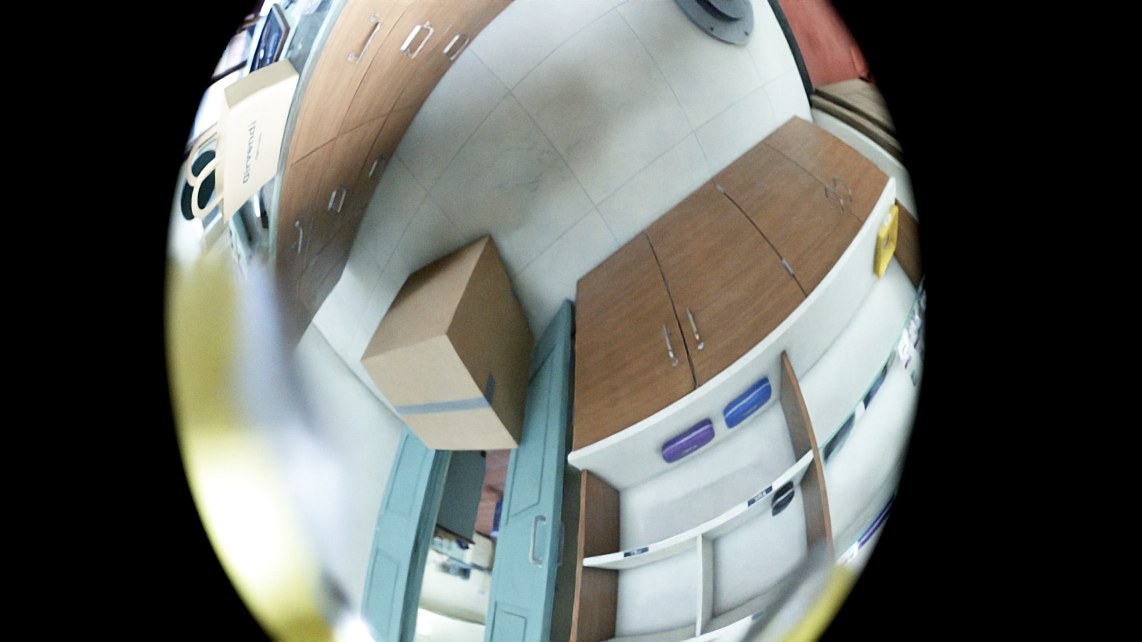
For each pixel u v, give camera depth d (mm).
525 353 1518
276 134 223
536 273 1457
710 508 574
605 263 1252
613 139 1057
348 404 2046
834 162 358
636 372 778
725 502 545
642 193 1168
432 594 3454
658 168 1091
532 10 755
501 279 1397
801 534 249
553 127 1061
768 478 464
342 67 292
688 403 578
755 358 485
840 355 377
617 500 826
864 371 246
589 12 738
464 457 2320
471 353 1017
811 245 431
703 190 981
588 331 1063
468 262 1219
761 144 783
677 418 609
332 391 1933
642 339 833
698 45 707
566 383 1142
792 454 428
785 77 568
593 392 861
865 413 194
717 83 786
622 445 684
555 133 1074
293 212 459
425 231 1379
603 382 855
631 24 739
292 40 199
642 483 818
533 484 983
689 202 1017
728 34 579
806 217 471
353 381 2195
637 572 604
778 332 449
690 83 833
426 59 626
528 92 982
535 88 970
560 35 820
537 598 580
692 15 595
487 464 2734
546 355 1447
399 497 1739
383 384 1118
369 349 1089
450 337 910
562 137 1081
